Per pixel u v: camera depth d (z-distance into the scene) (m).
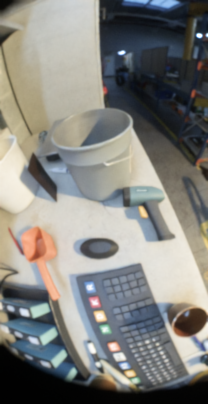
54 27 0.241
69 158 0.239
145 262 0.275
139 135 2.183
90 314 0.162
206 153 1.735
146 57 3.510
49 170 0.445
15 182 0.273
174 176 1.615
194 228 1.181
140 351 0.097
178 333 0.106
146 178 0.444
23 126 0.633
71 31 0.306
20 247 0.253
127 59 5.574
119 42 6.268
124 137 0.257
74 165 0.251
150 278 0.248
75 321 0.151
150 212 0.328
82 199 0.383
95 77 0.600
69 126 0.318
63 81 0.546
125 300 0.198
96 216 0.351
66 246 0.286
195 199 1.403
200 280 0.234
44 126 0.727
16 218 0.311
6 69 0.298
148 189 0.348
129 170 0.377
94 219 0.344
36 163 0.285
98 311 0.167
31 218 0.322
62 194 0.390
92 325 0.142
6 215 0.310
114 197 0.384
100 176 0.288
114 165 0.285
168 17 3.675
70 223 0.330
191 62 1.859
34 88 0.492
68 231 0.314
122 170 0.323
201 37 0.685
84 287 0.207
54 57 0.400
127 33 5.679
